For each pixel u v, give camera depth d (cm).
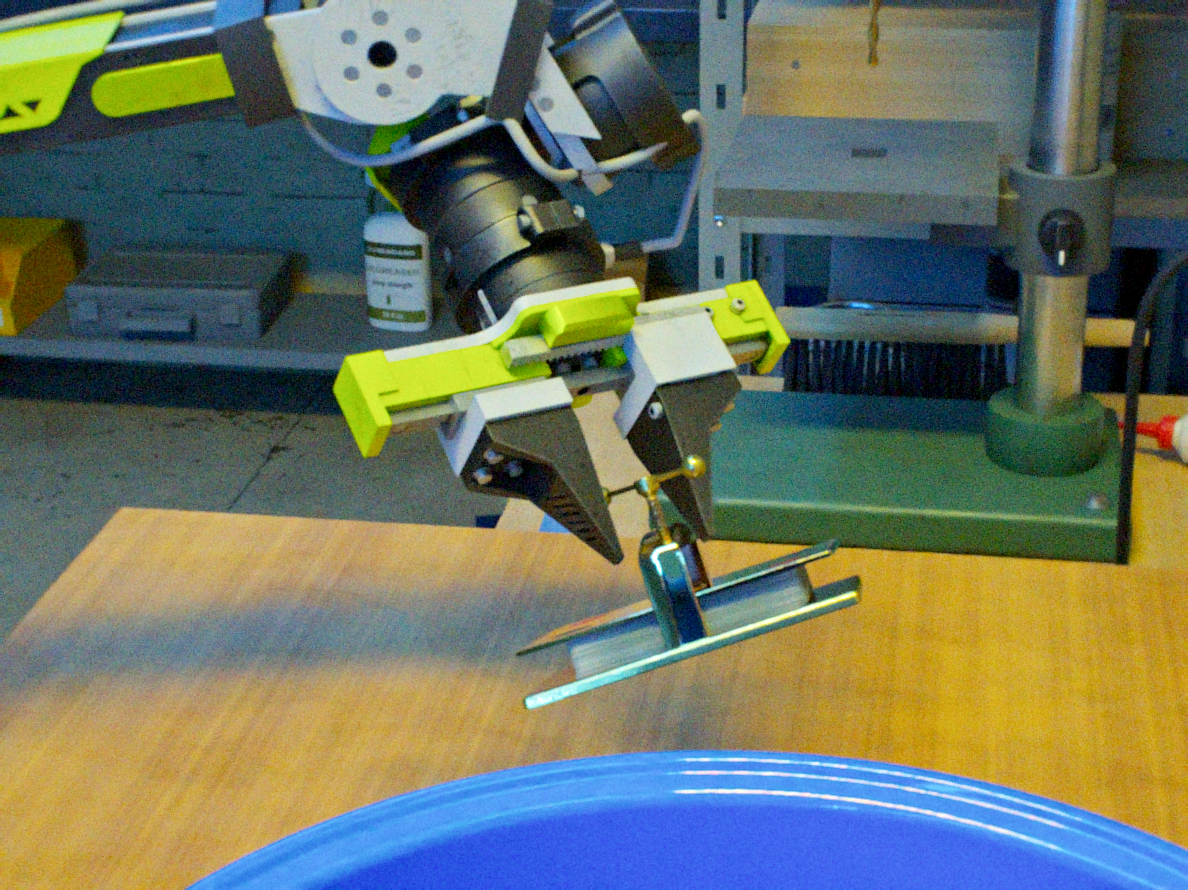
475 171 85.4
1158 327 292.9
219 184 386.1
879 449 160.3
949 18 193.7
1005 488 153.4
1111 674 104.7
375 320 366.0
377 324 366.1
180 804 94.9
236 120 380.9
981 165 149.0
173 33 84.0
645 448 84.6
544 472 81.0
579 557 117.5
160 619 111.3
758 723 100.8
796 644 107.9
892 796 45.8
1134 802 94.1
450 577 115.4
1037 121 148.3
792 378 178.5
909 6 198.9
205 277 365.5
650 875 46.7
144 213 390.6
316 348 357.8
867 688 103.7
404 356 81.1
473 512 339.7
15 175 391.9
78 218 393.2
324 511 340.8
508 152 86.1
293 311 375.2
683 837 46.4
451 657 107.1
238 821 93.6
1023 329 154.3
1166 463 166.0
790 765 46.5
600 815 46.0
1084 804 94.0
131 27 86.6
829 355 177.1
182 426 374.5
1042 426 153.8
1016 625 109.5
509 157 86.0
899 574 115.1
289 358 357.1
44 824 93.6
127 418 378.3
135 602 113.2
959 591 113.1
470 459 81.1
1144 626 109.2
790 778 46.4
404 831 44.8
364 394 79.3
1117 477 155.0
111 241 393.9
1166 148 190.7
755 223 186.3
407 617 111.2
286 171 383.0
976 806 45.3
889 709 101.8
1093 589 113.1
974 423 164.8
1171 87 188.6
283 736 100.2
